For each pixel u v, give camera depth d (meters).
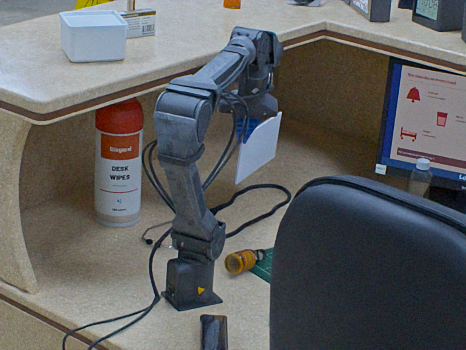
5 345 2.187
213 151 2.845
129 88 2.070
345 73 2.970
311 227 1.634
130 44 2.255
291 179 2.701
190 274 2.068
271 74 2.198
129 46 2.241
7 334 2.172
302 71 3.058
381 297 1.573
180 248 2.078
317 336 1.708
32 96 1.921
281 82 3.113
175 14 2.503
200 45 2.276
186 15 2.500
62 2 7.457
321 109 3.051
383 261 1.547
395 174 2.587
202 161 2.777
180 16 2.488
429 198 2.609
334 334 1.673
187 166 1.904
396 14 2.634
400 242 1.515
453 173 2.529
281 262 1.724
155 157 2.776
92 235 2.351
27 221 2.395
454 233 1.487
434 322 1.527
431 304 1.518
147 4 2.577
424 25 2.536
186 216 2.004
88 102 1.990
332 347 1.689
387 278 1.553
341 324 1.652
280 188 2.632
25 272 2.092
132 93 2.079
